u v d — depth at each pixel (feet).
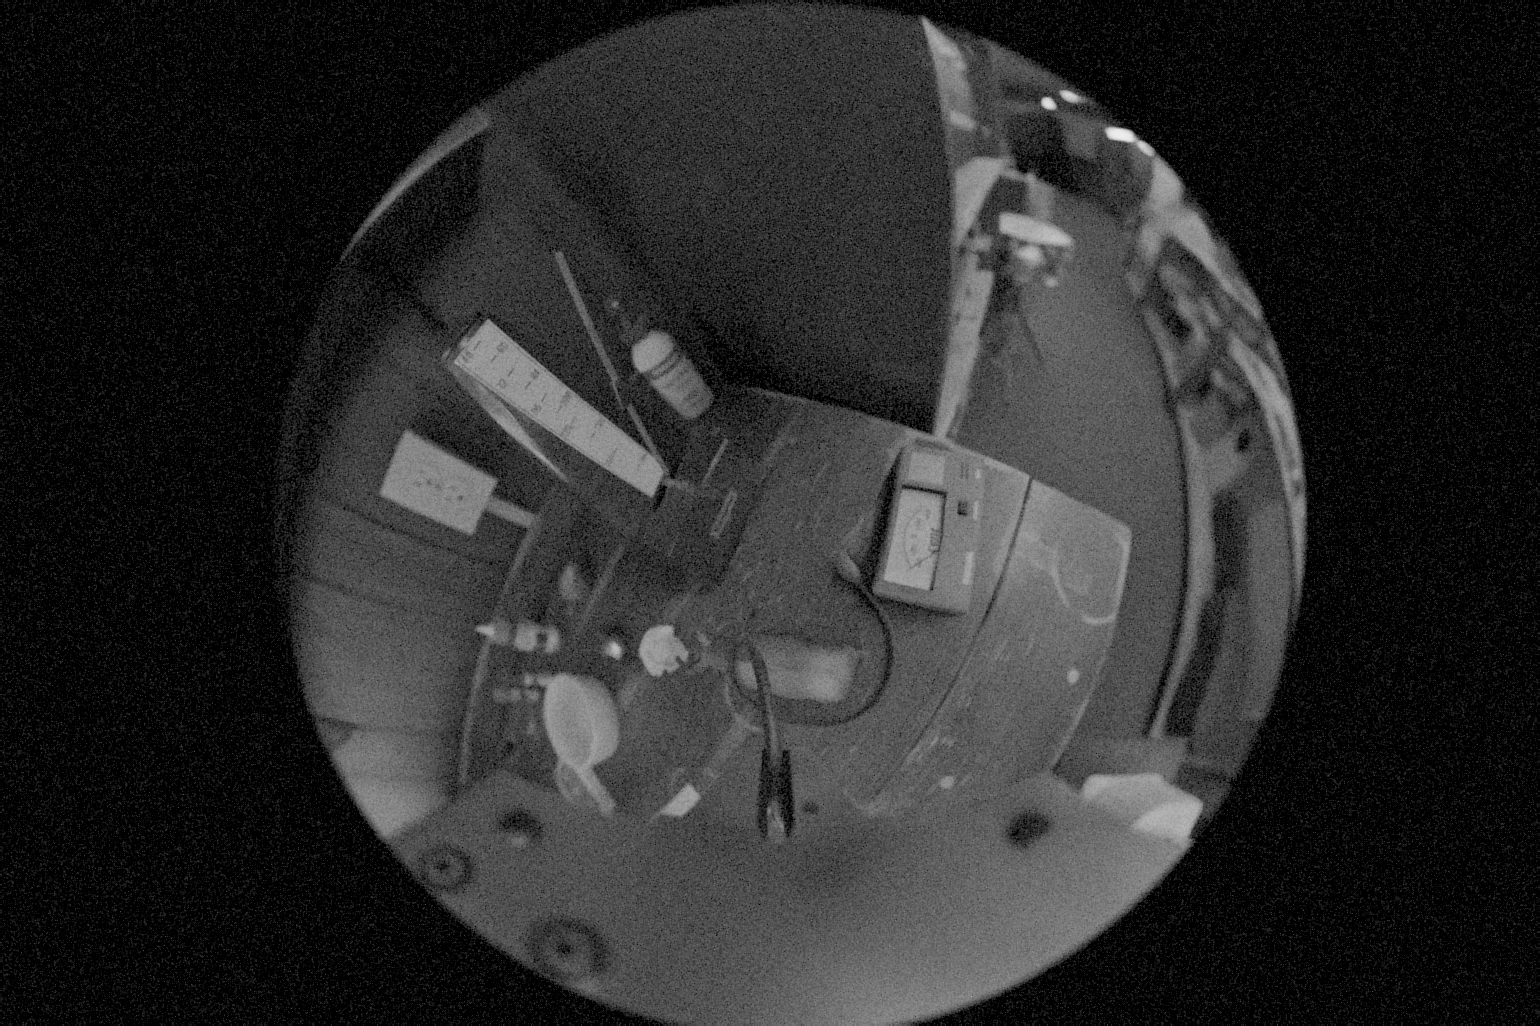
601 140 0.294
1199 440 1.704
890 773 0.490
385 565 0.403
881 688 0.578
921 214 0.362
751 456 0.942
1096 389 3.088
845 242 0.514
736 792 0.167
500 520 0.819
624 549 0.985
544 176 0.334
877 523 0.727
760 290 0.798
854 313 0.721
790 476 0.864
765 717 0.240
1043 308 3.999
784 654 0.516
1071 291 3.910
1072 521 0.545
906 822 0.422
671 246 0.722
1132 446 2.590
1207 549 1.398
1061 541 0.543
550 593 1.056
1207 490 1.544
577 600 0.985
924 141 0.211
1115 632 2.051
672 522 0.616
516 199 0.325
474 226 0.278
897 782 0.475
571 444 0.443
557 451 0.422
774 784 0.205
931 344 0.673
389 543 0.414
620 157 0.367
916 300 0.574
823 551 0.746
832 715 0.586
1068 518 0.552
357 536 0.288
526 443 0.365
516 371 0.310
